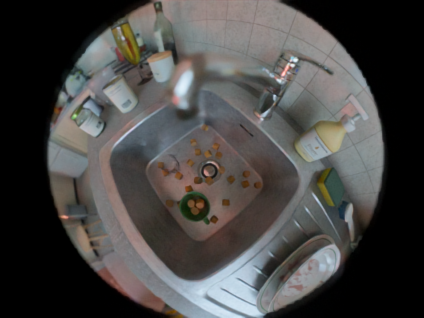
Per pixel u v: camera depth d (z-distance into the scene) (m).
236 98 0.261
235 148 0.383
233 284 0.107
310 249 0.115
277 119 0.241
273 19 0.082
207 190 0.337
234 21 0.134
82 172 0.919
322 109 0.156
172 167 0.360
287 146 0.213
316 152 0.158
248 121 0.244
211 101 0.306
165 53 0.218
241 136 0.307
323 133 0.126
